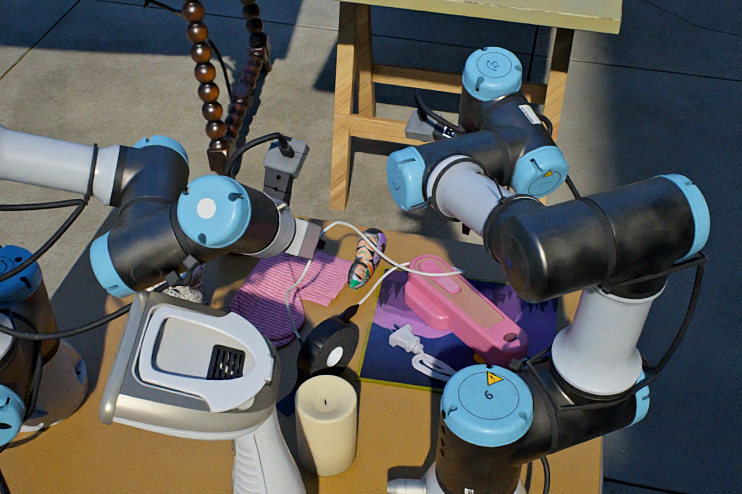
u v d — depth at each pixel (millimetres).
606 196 781
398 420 1142
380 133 2503
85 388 1157
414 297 1264
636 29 3475
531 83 2638
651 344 2264
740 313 2351
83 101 3028
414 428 1133
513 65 995
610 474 1977
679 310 2355
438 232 2566
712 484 1964
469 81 994
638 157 2855
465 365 1208
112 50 3279
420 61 3265
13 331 848
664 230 774
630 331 862
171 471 1080
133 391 746
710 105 3087
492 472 915
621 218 764
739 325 2319
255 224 836
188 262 829
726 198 2709
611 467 1991
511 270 768
